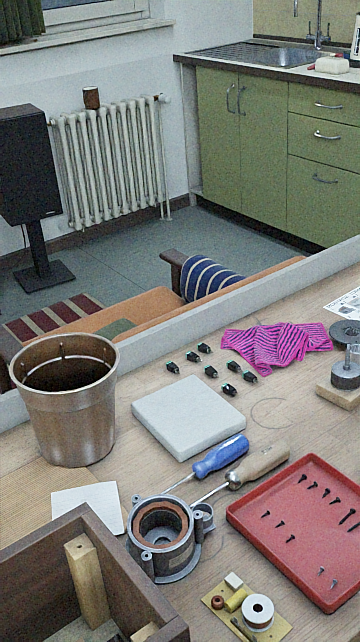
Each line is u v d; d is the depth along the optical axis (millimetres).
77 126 3222
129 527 786
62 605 721
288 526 848
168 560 771
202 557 820
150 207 3811
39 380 1003
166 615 575
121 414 1074
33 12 2896
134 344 1156
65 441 933
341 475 896
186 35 3509
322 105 2737
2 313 3003
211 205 3857
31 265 3421
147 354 1185
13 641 695
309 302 1339
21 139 2798
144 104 3346
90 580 692
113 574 658
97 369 1015
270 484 902
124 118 3309
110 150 3429
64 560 693
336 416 1030
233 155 3418
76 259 3444
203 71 3361
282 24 3546
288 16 3491
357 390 1048
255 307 1319
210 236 3571
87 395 891
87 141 3235
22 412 1064
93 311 2938
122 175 3439
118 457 986
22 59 3028
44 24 2979
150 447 1000
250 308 1311
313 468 933
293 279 1358
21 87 3078
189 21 3486
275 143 3123
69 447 940
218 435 987
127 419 1062
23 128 2782
